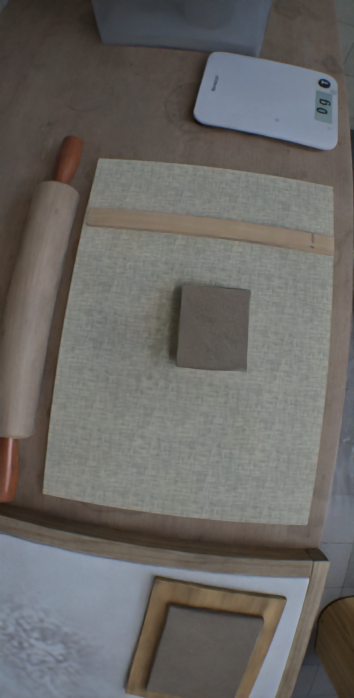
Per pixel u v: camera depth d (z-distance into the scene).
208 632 0.287
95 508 0.353
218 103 0.390
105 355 0.360
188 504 0.343
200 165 0.398
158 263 0.371
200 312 0.341
